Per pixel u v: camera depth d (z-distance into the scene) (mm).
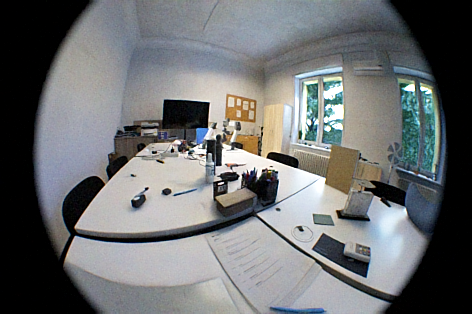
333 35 1400
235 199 443
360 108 1552
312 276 175
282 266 227
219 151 1055
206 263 237
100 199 276
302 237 323
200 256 256
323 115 2579
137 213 318
